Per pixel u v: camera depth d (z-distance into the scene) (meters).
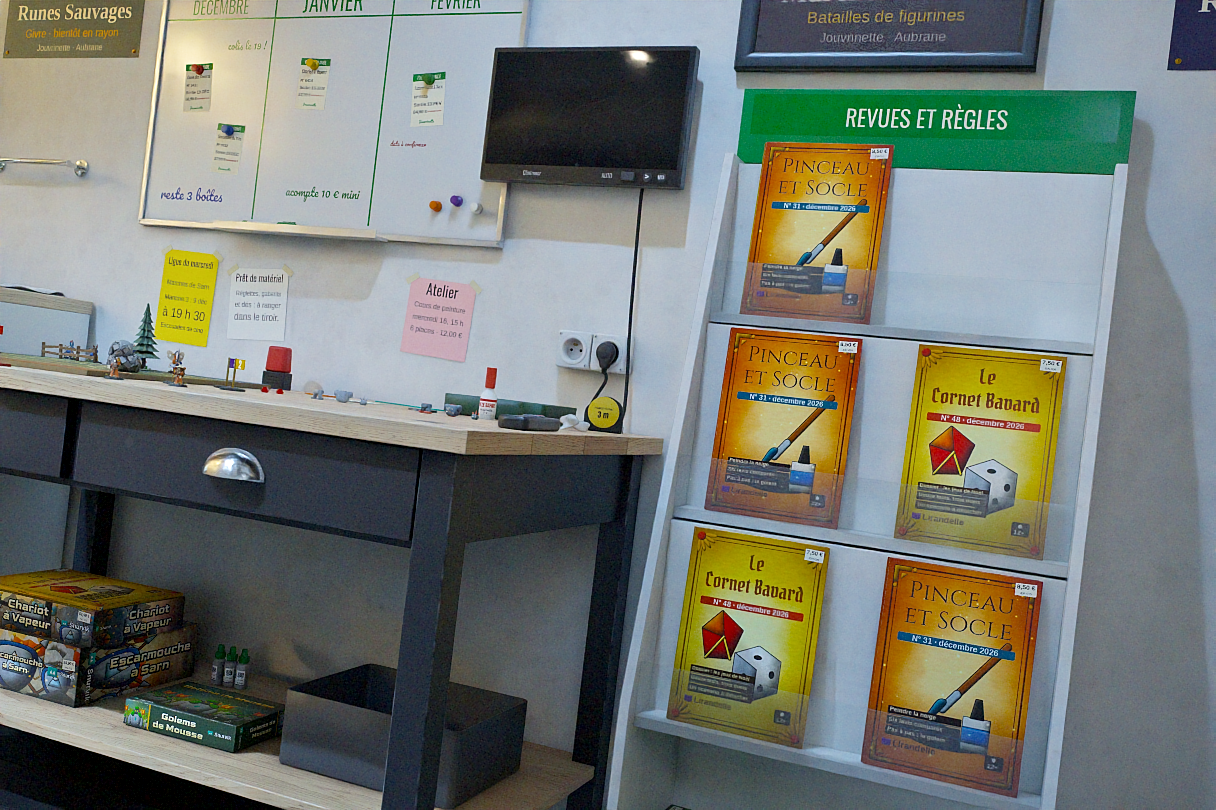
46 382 1.587
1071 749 1.747
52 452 1.611
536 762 1.934
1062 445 1.628
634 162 1.990
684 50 1.963
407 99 2.225
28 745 2.228
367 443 1.415
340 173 2.278
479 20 2.171
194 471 1.515
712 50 2.006
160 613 2.089
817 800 1.867
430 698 1.373
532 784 1.823
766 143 1.872
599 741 1.947
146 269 2.473
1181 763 1.690
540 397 2.107
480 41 2.169
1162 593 1.708
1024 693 1.544
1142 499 1.723
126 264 2.495
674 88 1.968
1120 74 1.756
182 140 2.433
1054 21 1.795
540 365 2.109
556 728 2.070
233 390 1.770
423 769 1.377
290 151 2.326
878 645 1.622
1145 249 1.734
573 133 2.037
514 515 1.566
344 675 1.927
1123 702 1.722
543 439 1.532
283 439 1.463
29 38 2.629
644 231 2.042
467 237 2.163
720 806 1.927
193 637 2.192
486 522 1.491
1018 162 1.769
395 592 2.208
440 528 1.371
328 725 1.746
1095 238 1.687
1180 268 1.715
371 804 1.658
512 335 2.133
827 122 1.884
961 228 1.759
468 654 2.143
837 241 1.803
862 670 1.653
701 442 1.831
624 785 1.710
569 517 1.748
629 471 1.945
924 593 1.609
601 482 1.855
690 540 1.758
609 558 1.952
